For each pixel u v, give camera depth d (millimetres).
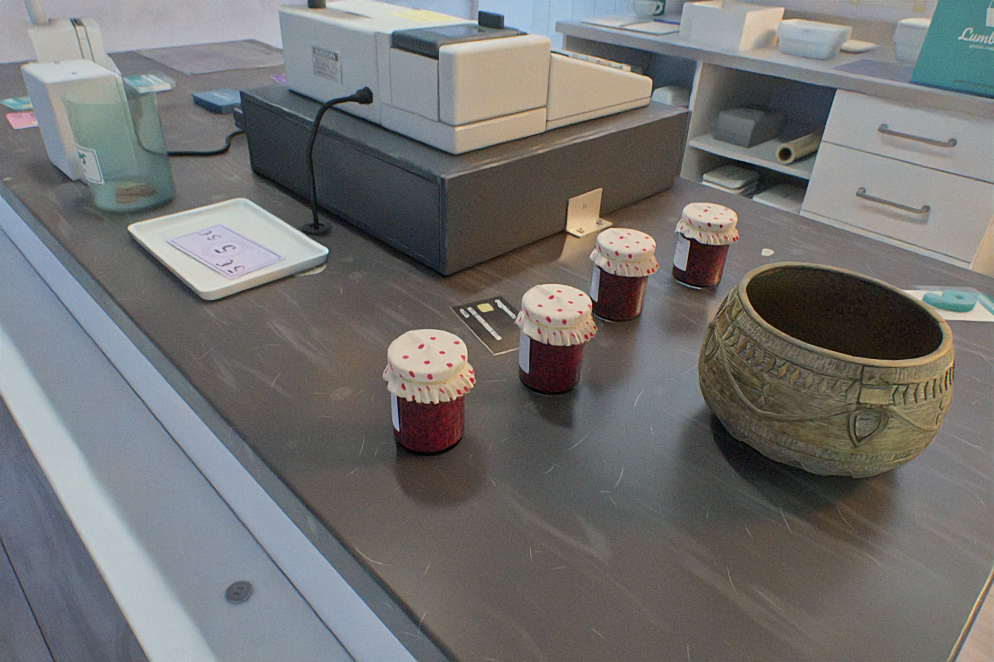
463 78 643
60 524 1546
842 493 451
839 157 1833
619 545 406
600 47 2512
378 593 384
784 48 1962
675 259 690
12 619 1344
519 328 606
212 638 557
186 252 696
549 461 465
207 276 659
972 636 1399
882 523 430
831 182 1871
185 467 719
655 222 825
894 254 775
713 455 477
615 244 592
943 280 724
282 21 819
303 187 833
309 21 778
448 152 683
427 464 458
